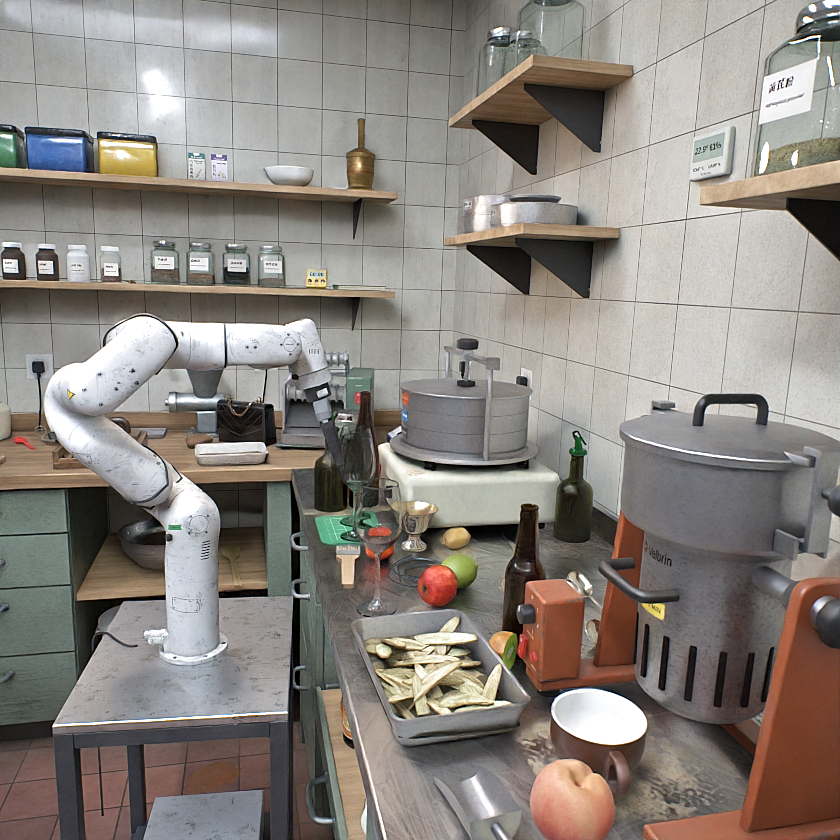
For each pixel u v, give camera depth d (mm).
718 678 765
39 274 2293
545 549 1516
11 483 1936
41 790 1965
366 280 2662
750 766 841
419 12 2525
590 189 1662
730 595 747
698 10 1261
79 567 2145
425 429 1604
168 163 2435
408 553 1468
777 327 1084
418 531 1468
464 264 2619
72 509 2068
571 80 1508
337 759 1450
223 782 2020
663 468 738
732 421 807
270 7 2414
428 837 717
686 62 1297
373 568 1385
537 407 1980
